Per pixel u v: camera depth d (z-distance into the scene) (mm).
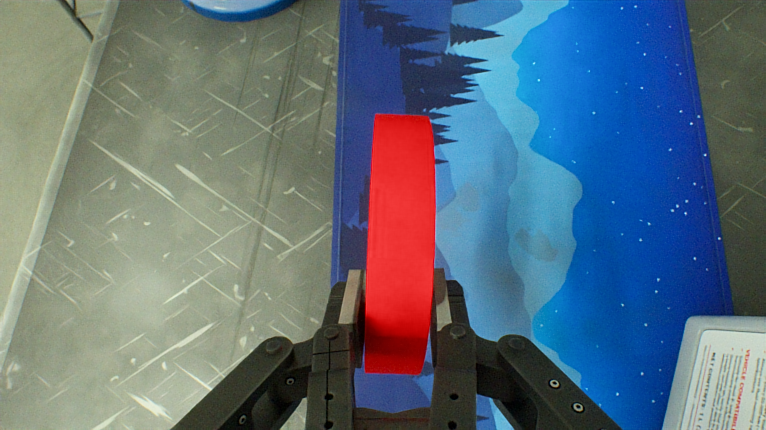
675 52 423
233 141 414
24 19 1485
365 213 394
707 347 330
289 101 422
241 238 394
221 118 419
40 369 372
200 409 124
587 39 428
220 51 435
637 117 409
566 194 395
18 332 379
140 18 444
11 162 1374
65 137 418
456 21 434
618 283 377
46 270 391
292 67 430
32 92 1425
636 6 435
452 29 432
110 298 384
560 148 404
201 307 381
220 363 371
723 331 320
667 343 366
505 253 384
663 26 429
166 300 383
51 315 382
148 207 401
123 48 437
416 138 175
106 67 433
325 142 412
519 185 397
